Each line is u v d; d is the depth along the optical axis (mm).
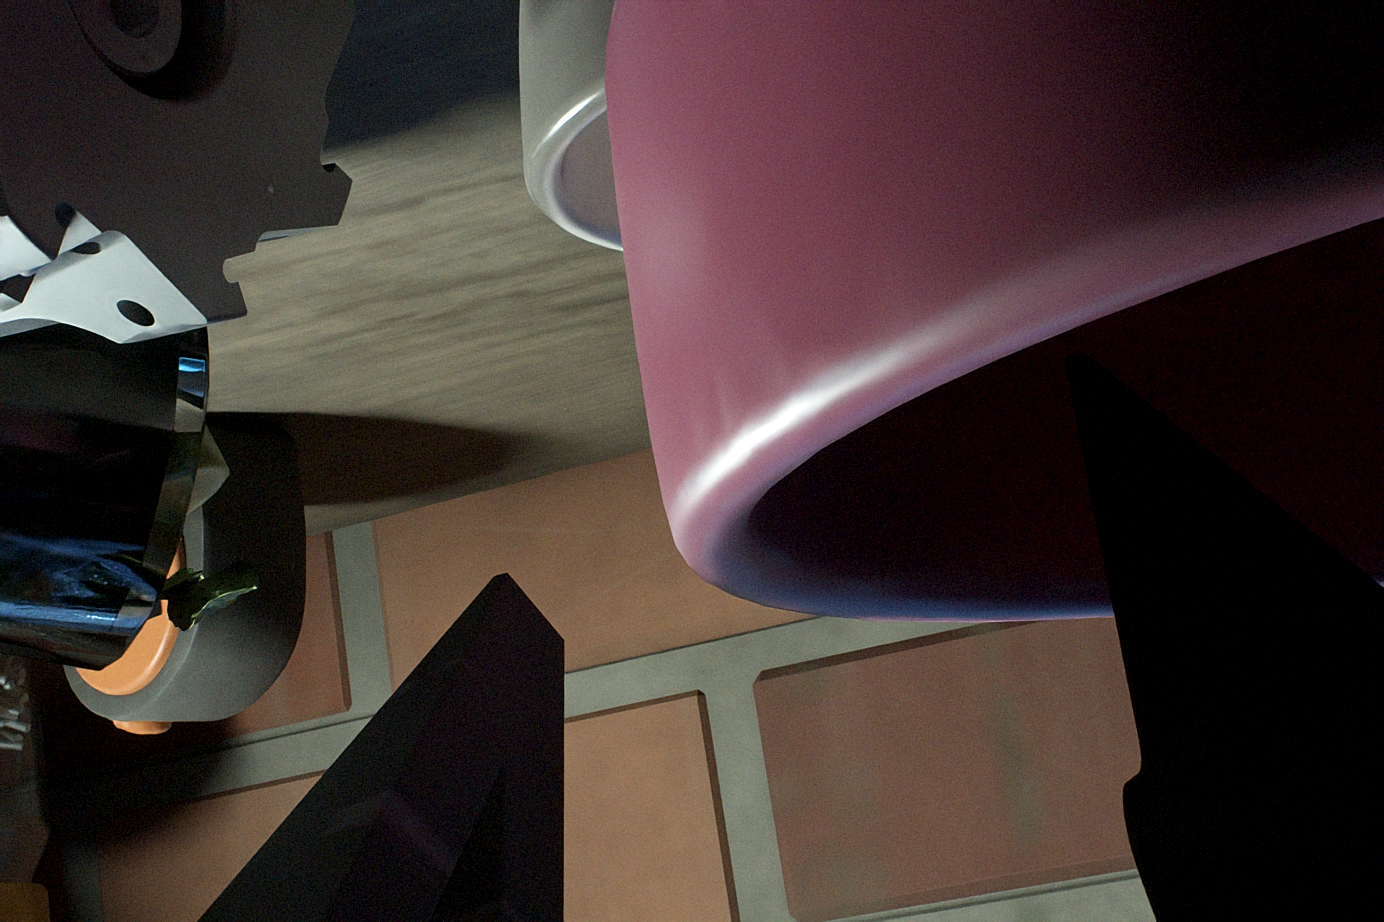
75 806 698
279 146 249
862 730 594
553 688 200
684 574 622
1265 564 140
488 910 184
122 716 528
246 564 331
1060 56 98
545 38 247
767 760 606
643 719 622
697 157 123
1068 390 204
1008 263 100
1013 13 100
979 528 193
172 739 685
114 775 694
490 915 184
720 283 121
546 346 510
